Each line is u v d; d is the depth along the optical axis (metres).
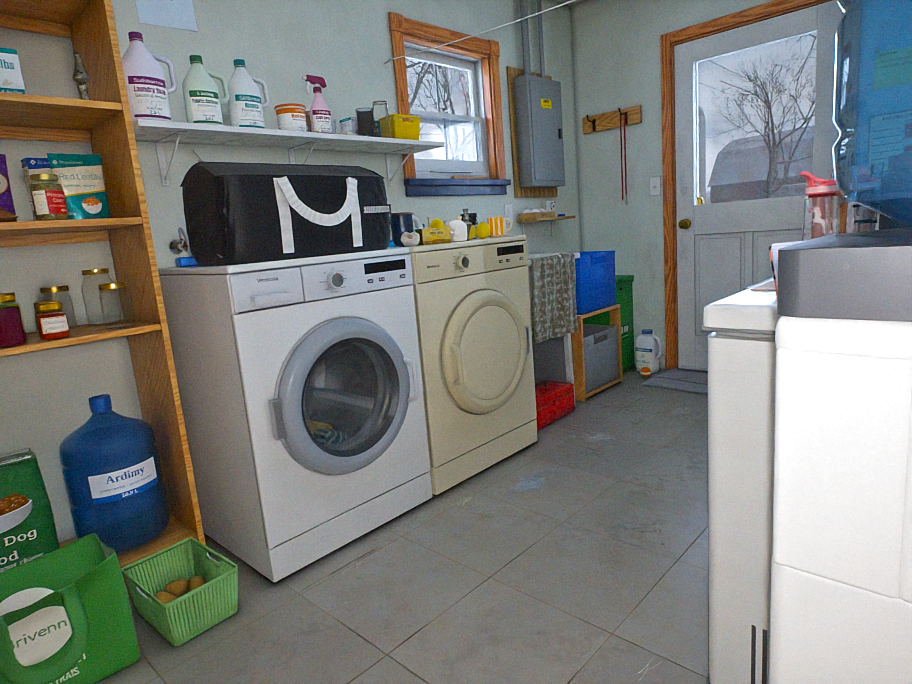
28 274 1.795
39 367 1.831
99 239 1.904
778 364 0.637
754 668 1.133
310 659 1.435
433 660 1.397
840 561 0.630
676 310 3.728
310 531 1.828
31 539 1.673
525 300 2.573
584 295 3.238
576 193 4.031
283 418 1.696
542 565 1.748
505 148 3.437
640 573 1.669
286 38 2.372
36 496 1.683
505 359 2.422
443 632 1.492
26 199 1.779
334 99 2.557
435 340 2.178
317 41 2.477
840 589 0.635
